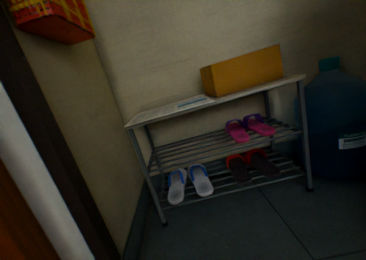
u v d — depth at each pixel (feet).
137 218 2.570
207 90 2.658
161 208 2.587
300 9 2.734
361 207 2.067
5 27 1.124
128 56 2.928
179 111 2.098
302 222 2.101
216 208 2.694
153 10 2.746
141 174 3.386
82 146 1.806
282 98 3.103
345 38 2.841
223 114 3.184
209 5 2.725
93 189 1.792
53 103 1.562
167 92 3.083
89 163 1.844
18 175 1.401
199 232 2.380
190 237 2.348
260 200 2.595
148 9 2.743
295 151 3.336
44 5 1.307
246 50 2.895
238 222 2.353
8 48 1.104
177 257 2.138
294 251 1.835
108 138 2.429
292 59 2.930
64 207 1.481
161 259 2.173
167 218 2.791
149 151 3.384
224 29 2.814
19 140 1.322
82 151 1.783
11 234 1.290
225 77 2.218
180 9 2.741
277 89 3.062
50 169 1.298
